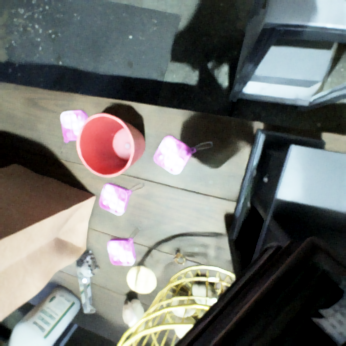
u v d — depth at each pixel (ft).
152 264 1.396
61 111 1.364
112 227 1.428
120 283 1.500
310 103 2.643
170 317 1.439
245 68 1.770
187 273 1.338
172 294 1.375
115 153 1.282
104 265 1.509
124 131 1.244
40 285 1.094
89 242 1.506
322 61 2.276
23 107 1.440
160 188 1.278
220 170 1.161
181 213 1.272
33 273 1.044
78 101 1.317
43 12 3.903
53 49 3.990
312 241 0.197
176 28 3.342
